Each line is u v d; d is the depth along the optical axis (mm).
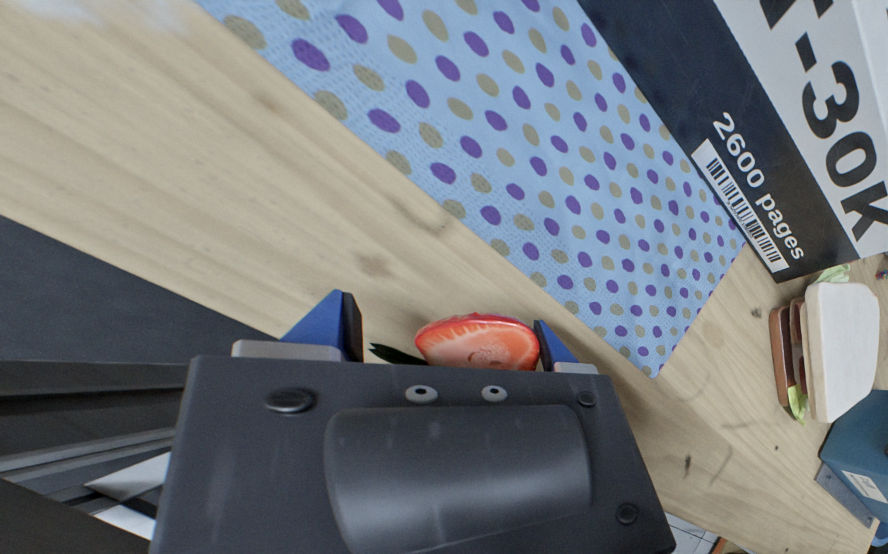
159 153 93
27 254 426
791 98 149
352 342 91
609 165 173
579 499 80
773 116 159
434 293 138
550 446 74
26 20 79
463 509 63
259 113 102
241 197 103
